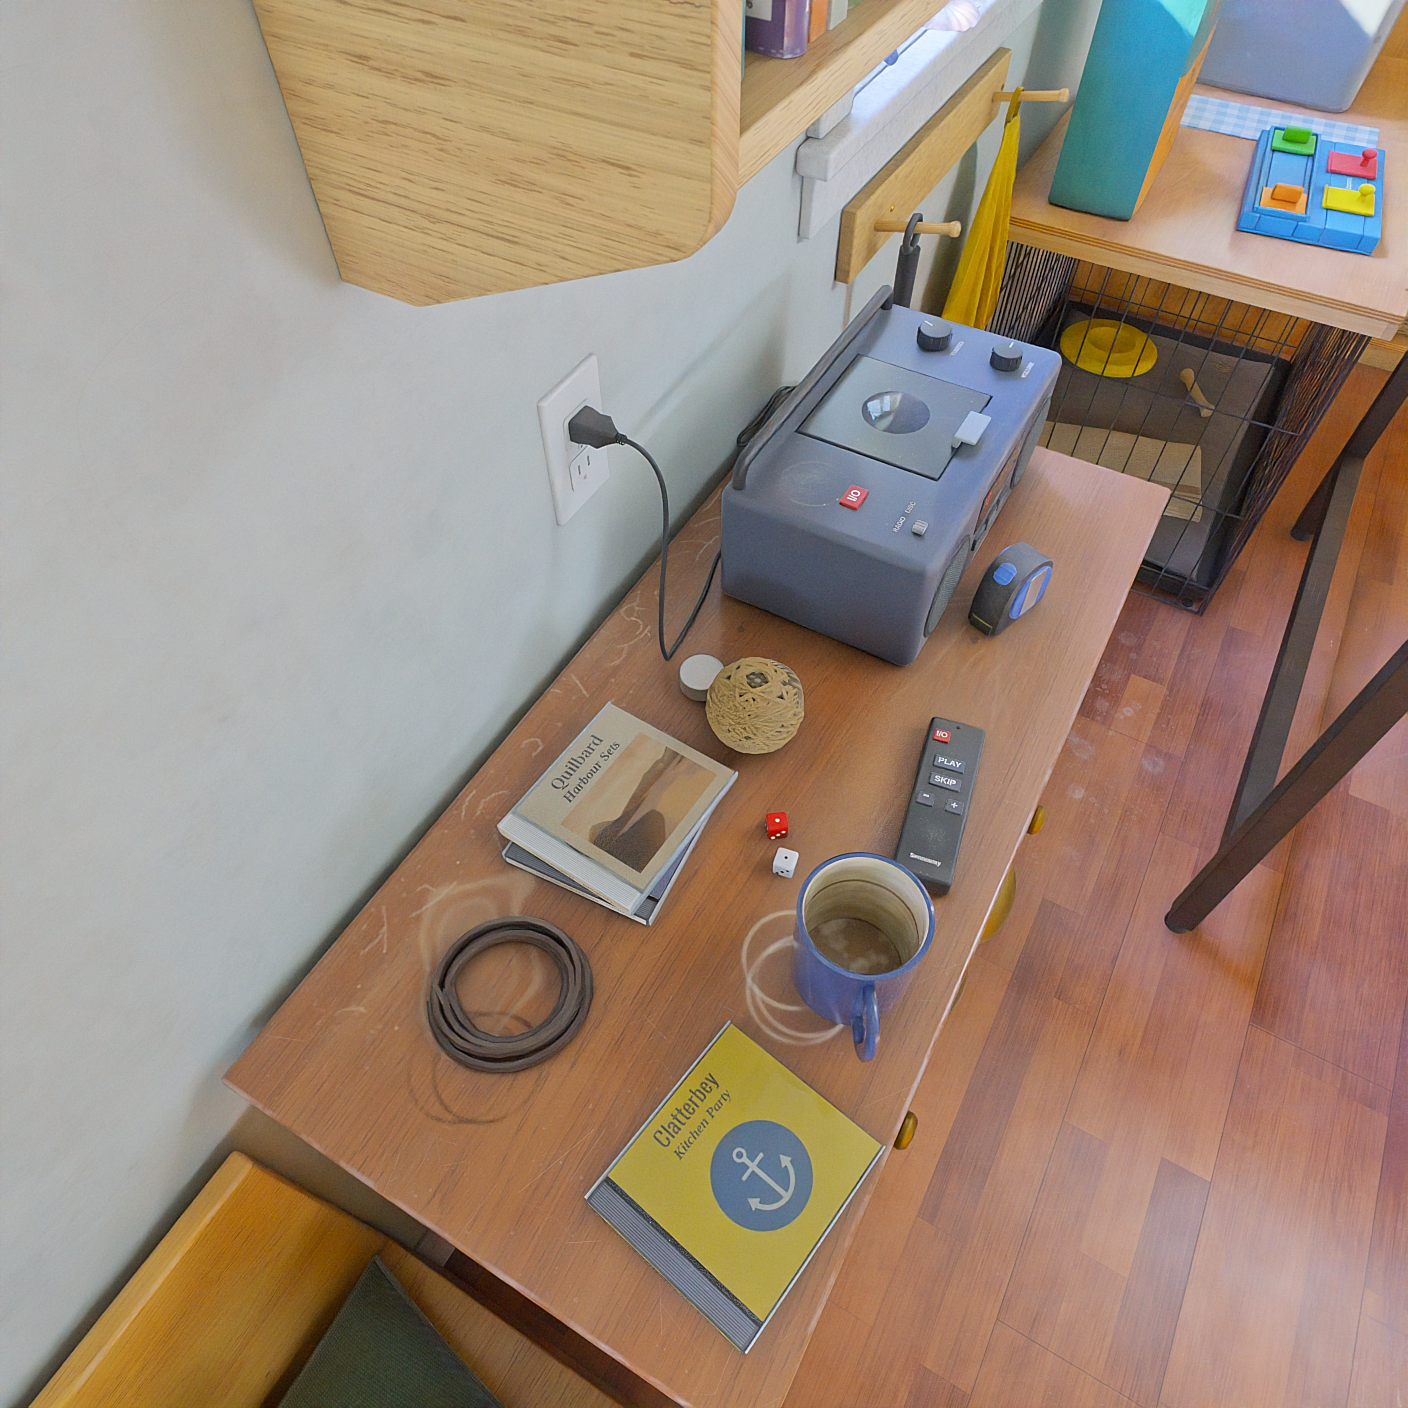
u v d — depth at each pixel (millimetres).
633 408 797
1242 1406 1142
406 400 559
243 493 483
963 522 768
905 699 818
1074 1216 1261
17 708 423
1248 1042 1393
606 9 317
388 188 421
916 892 613
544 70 344
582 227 385
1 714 417
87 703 453
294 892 655
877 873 634
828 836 741
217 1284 704
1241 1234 1249
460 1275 1223
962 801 737
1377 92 1755
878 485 789
